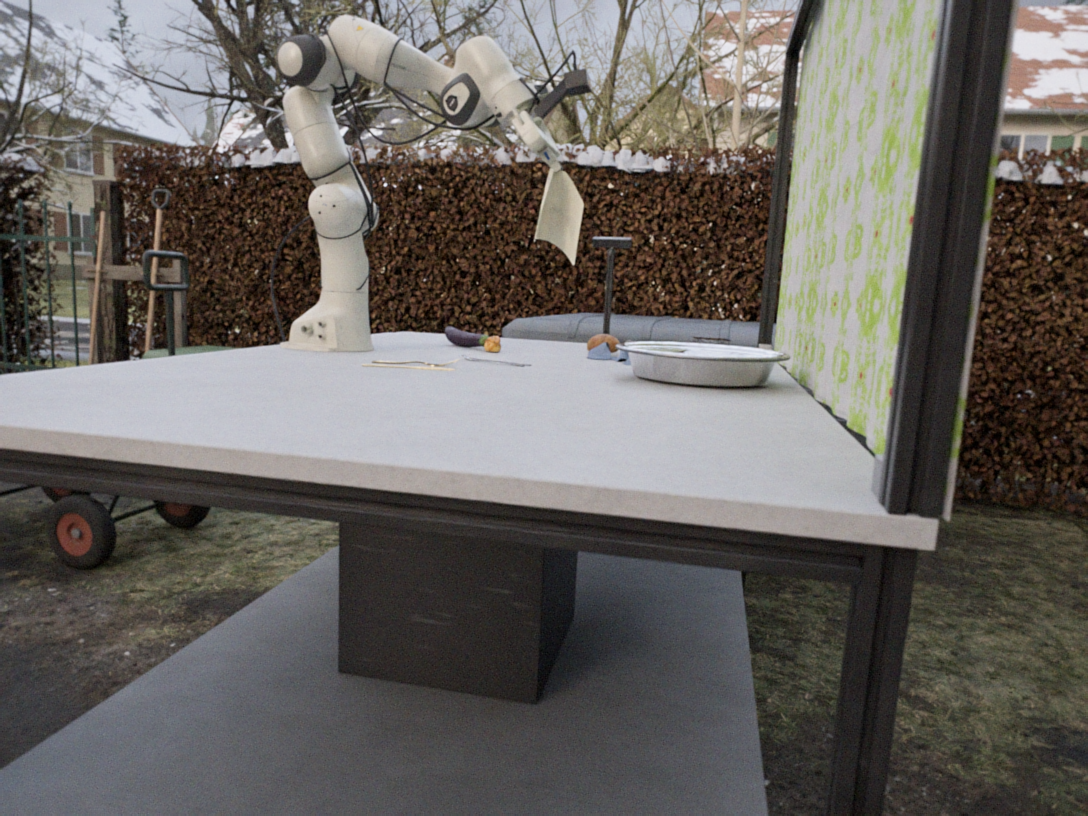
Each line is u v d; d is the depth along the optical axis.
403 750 1.241
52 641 2.016
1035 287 3.838
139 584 2.408
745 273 3.981
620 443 0.876
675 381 1.448
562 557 1.542
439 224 4.330
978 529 3.476
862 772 0.688
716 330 2.793
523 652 1.384
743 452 0.860
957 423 0.617
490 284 4.312
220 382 1.204
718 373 1.419
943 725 1.825
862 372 1.026
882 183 0.990
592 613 1.805
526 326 2.927
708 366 1.413
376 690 1.418
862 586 0.655
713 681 1.514
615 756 1.253
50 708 1.712
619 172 4.085
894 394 0.642
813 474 0.767
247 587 2.427
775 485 0.714
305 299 4.702
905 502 0.628
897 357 0.643
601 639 1.672
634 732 1.324
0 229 5.696
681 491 0.674
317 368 1.454
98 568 2.520
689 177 4.260
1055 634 2.376
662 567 2.133
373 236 4.446
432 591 1.406
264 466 0.752
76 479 0.815
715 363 1.409
